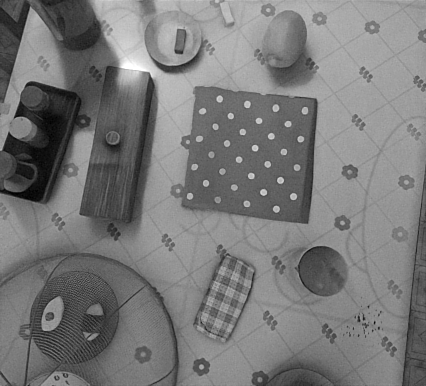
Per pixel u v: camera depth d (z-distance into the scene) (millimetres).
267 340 620
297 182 651
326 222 648
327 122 675
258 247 642
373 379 611
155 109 680
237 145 664
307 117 668
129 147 622
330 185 658
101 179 615
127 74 641
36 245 645
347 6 707
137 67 692
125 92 637
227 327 609
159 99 683
